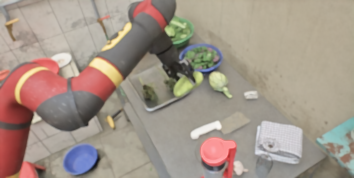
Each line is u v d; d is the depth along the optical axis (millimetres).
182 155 1152
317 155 1113
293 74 1123
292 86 1159
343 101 950
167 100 1373
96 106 607
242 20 1289
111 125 2190
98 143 2110
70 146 2108
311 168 1190
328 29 887
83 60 2400
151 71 1533
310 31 955
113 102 2400
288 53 1099
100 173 1932
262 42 1221
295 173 1066
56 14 2030
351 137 849
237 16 1312
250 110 1296
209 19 1573
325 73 971
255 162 1109
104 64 628
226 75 1473
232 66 1554
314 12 909
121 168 1950
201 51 1477
